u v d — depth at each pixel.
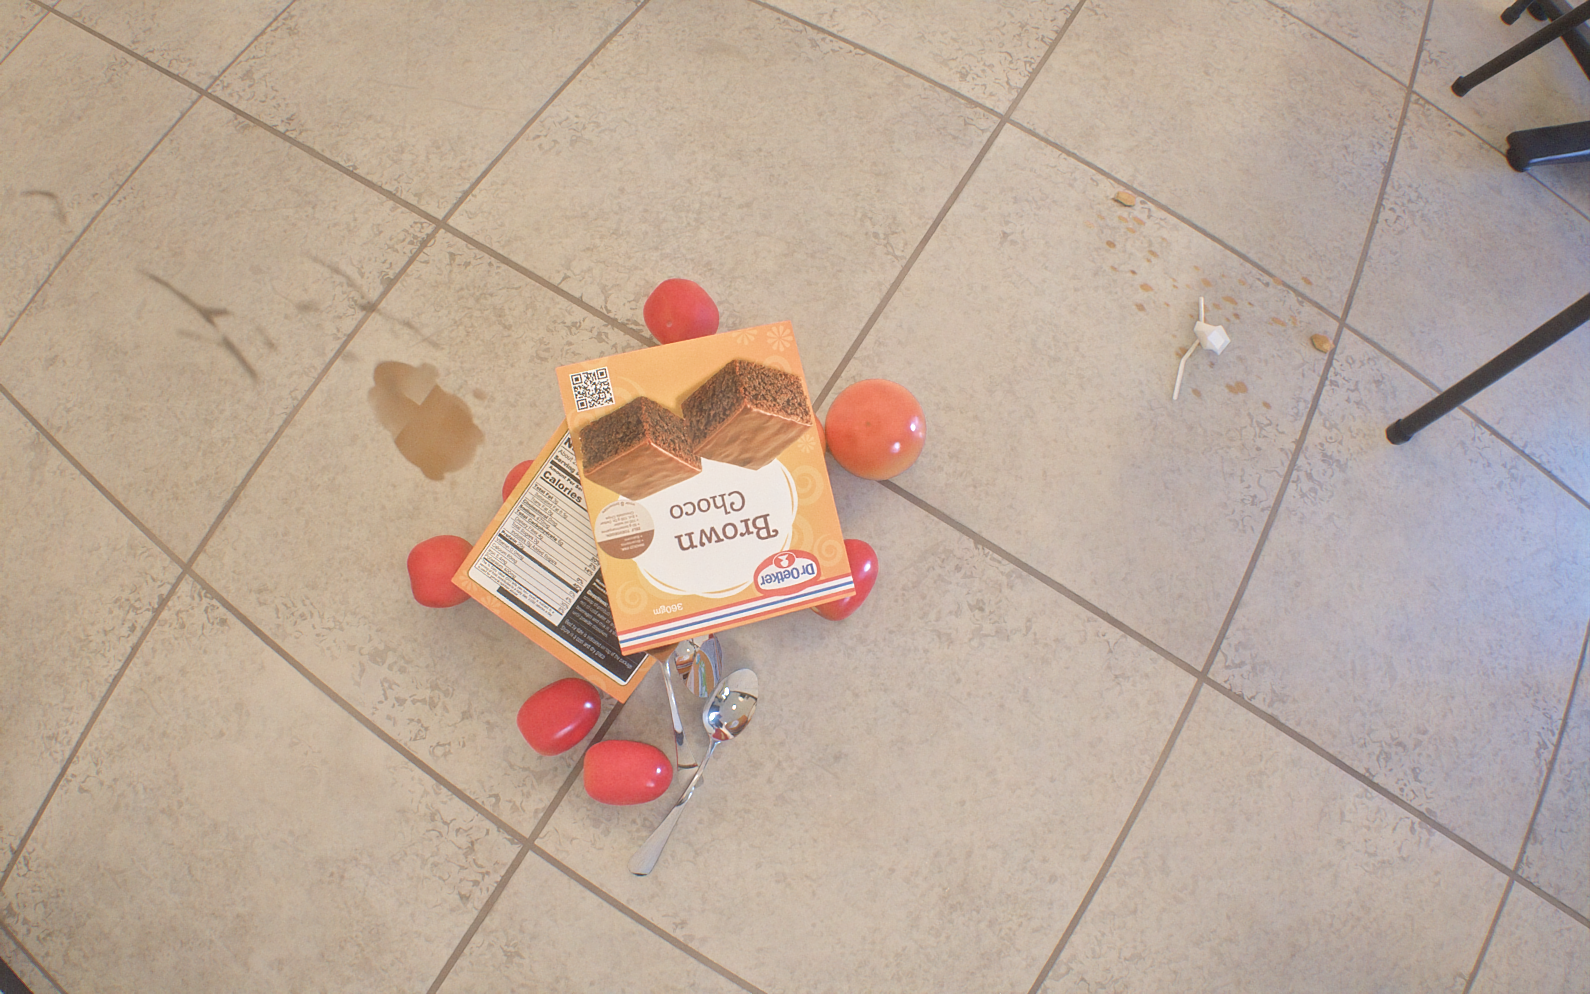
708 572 0.528
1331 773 0.643
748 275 0.759
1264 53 0.847
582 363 0.519
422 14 0.850
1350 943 0.604
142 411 0.726
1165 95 0.824
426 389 0.729
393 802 0.638
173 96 0.829
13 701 0.650
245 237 0.775
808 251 0.766
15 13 0.886
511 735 0.654
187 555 0.689
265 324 0.749
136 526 0.697
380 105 0.815
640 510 0.522
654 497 0.524
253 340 0.744
